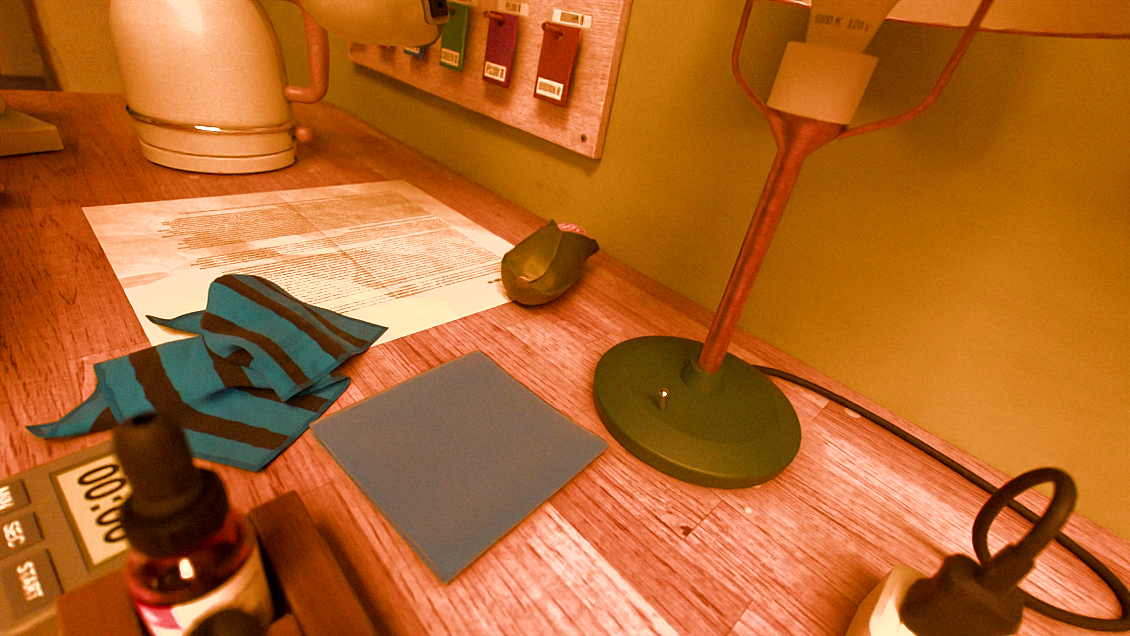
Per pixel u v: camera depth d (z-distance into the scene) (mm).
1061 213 300
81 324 321
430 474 260
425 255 489
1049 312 315
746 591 240
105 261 386
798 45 227
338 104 987
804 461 327
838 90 224
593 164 555
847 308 402
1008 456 351
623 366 348
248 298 308
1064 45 281
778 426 320
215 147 558
